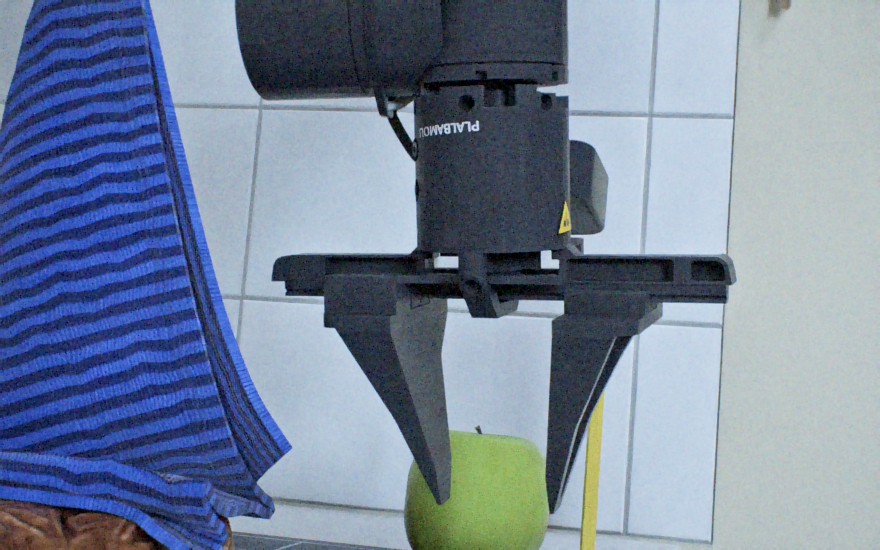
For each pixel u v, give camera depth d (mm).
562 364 397
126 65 412
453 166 403
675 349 810
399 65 407
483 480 552
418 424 428
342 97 431
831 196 799
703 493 794
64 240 400
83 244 399
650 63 840
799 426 786
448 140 403
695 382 804
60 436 393
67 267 398
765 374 795
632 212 828
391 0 396
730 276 397
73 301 395
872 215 792
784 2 810
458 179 402
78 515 364
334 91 424
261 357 876
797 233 801
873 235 790
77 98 410
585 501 552
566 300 409
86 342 392
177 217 404
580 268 420
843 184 799
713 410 799
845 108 805
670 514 797
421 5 395
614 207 831
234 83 908
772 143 812
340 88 421
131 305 394
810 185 803
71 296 396
